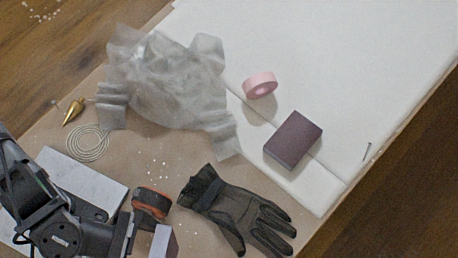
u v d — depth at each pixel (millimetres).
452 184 1846
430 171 1864
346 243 1778
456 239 1777
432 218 1804
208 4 1250
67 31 2093
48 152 1109
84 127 1142
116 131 1138
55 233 783
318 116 1143
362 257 1761
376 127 1131
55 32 2092
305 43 1208
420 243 1774
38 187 838
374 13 1234
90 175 1090
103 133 1135
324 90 1165
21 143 1131
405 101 1152
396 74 1176
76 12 2124
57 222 785
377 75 1176
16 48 2068
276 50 1203
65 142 1131
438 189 1840
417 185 1846
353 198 1833
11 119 1960
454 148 1893
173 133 1134
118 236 872
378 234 1787
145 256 1042
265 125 1137
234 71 1185
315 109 1149
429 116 1939
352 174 1095
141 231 1059
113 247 864
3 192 828
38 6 2137
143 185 1031
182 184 1093
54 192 930
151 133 1135
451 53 1193
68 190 1079
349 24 1224
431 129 1921
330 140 1122
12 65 2041
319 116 1143
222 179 1096
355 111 1146
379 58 1191
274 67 1187
